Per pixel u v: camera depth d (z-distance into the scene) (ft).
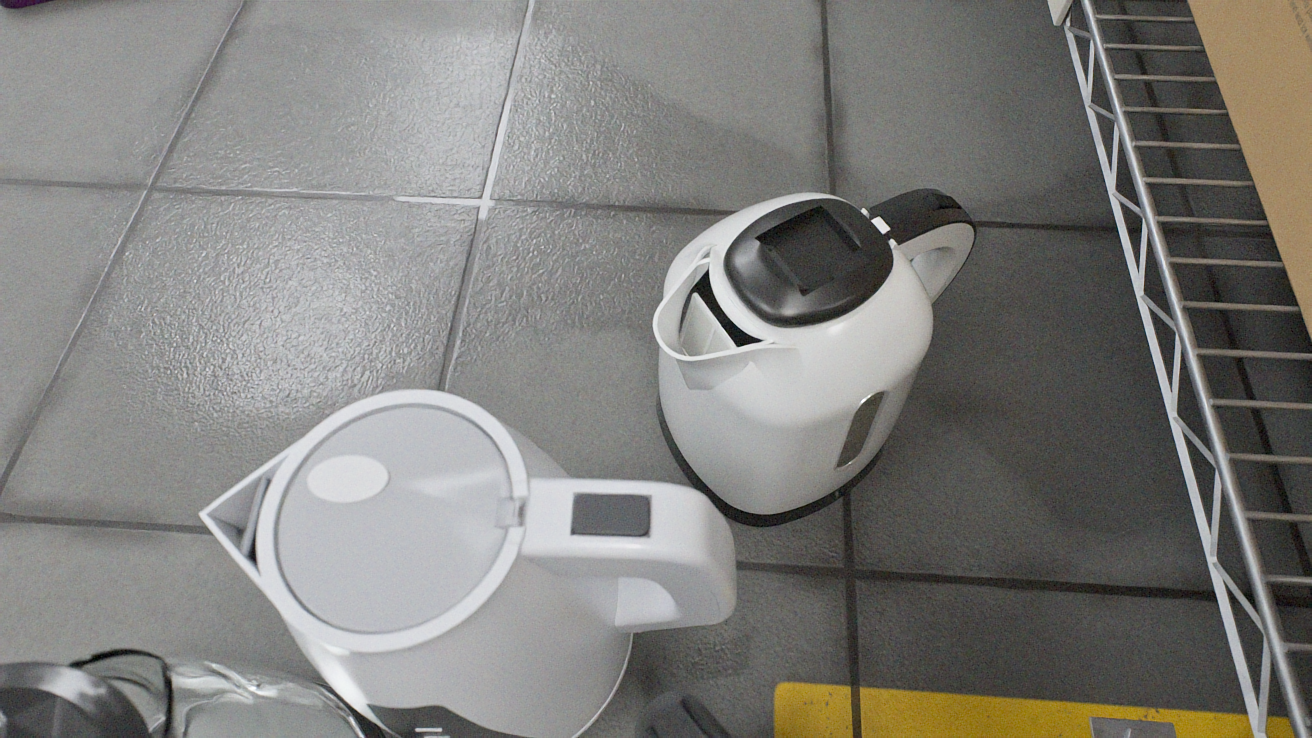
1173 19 1.798
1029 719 1.567
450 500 0.972
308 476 0.990
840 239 1.357
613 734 1.565
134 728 0.903
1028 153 2.298
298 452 1.001
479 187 2.267
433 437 1.014
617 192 2.250
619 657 1.432
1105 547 1.732
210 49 2.574
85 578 1.733
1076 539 1.741
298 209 2.237
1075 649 1.629
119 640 1.667
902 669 1.616
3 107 2.457
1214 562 1.291
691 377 1.399
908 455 1.844
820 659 1.627
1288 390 1.912
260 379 1.970
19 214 2.244
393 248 2.164
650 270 2.115
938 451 1.848
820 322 1.281
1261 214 2.176
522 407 1.921
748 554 1.736
